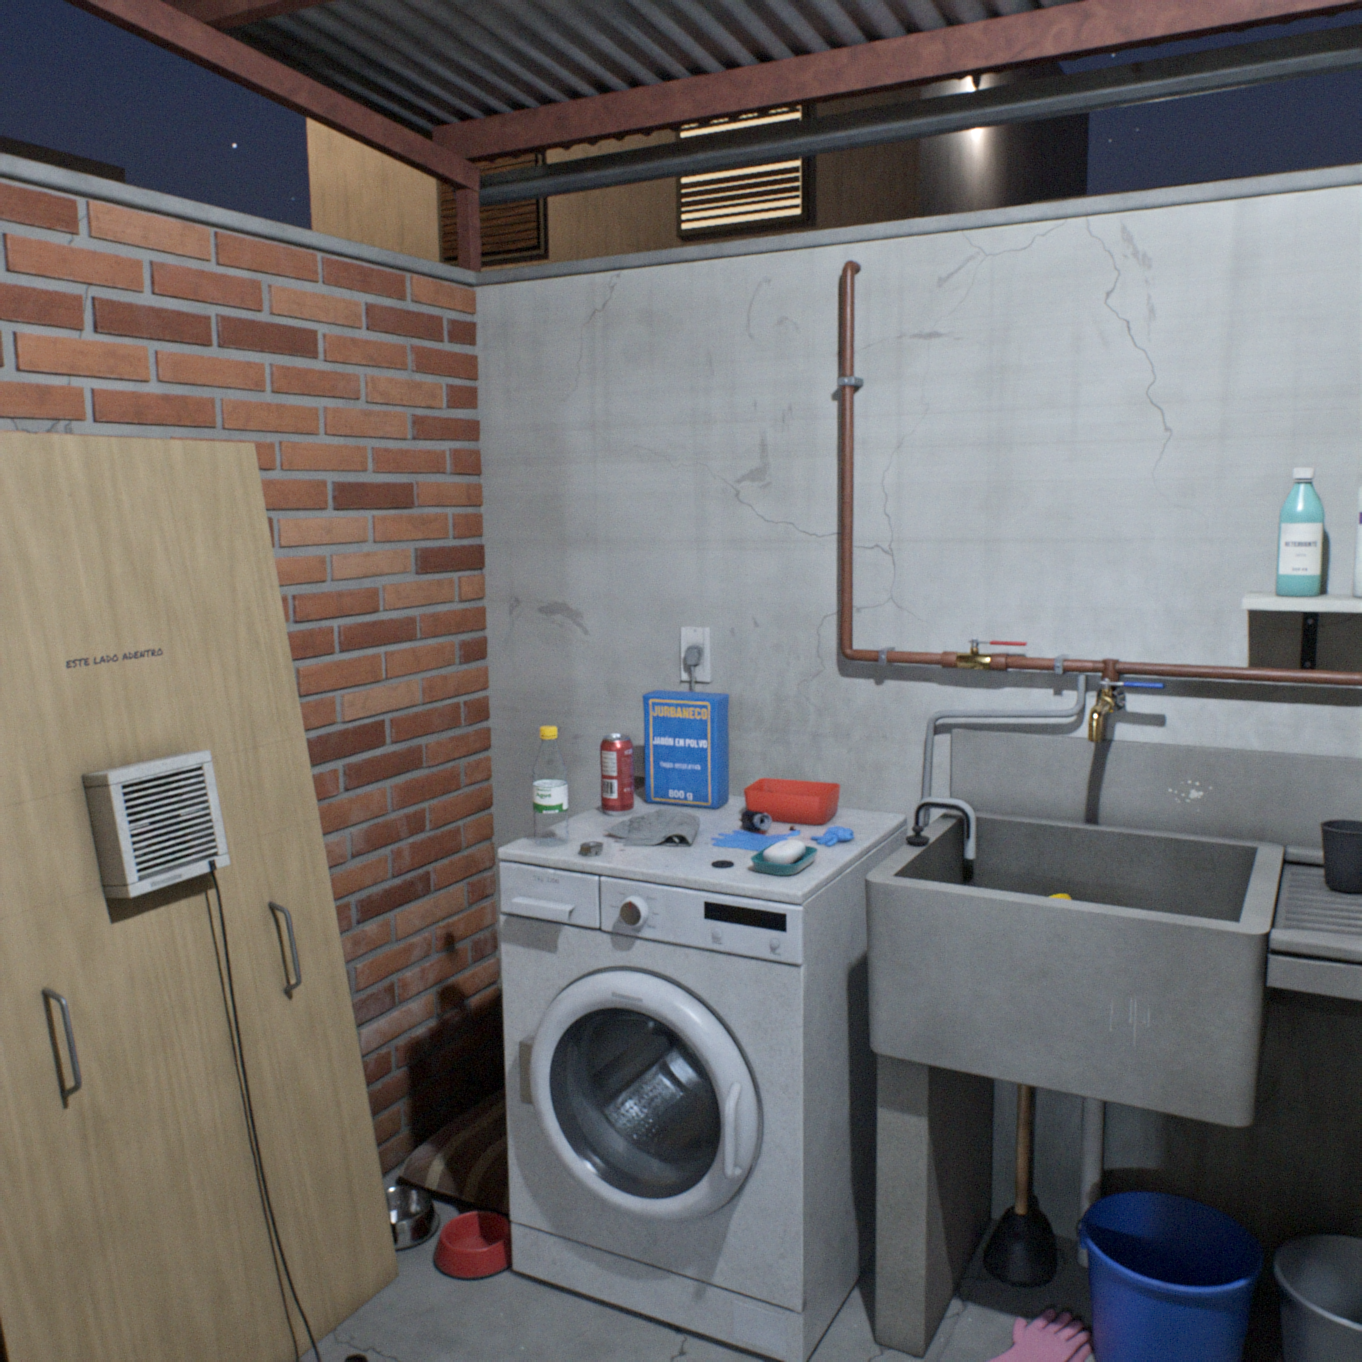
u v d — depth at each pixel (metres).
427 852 2.821
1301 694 2.168
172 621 2.101
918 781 2.518
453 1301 2.320
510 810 3.018
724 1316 2.167
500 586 2.948
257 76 2.344
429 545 2.787
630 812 2.515
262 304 2.314
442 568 2.815
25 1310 1.760
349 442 2.548
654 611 2.758
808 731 2.619
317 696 2.505
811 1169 2.093
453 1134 2.746
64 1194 1.828
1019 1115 2.350
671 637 2.746
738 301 2.571
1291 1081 2.256
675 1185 2.148
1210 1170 2.343
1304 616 2.146
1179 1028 1.816
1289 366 2.113
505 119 2.835
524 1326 2.247
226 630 2.198
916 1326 2.142
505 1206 2.557
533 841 2.310
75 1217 1.839
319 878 2.327
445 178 2.857
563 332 2.778
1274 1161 2.287
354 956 2.630
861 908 2.249
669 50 2.523
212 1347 2.019
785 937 2.010
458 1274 2.383
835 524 2.533
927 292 2.385
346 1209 2.299
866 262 2.434
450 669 2.876
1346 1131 2.223
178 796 2.203
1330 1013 2.194
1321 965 1.711
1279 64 2.329
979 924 1.936
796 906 1.997
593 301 2.732
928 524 2.442
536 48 2.521
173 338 2.143
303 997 2.263
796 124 2.764
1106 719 2.329
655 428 2.700
